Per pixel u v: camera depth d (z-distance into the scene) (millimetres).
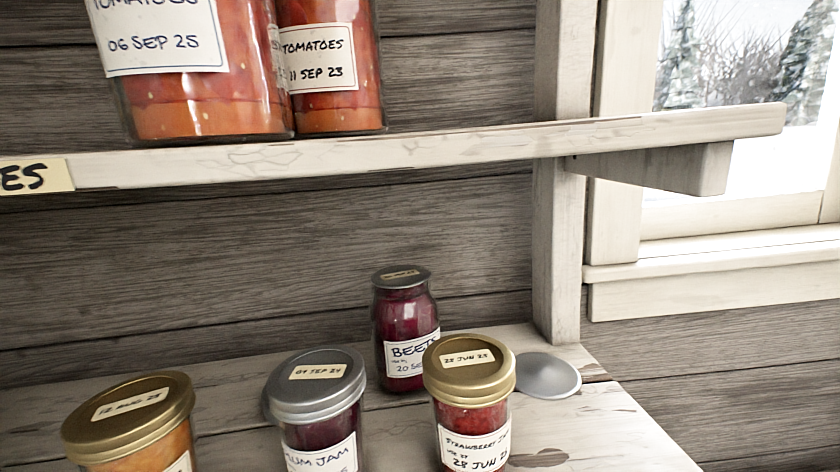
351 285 541
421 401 407
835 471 668
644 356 620
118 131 464
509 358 298
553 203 443
